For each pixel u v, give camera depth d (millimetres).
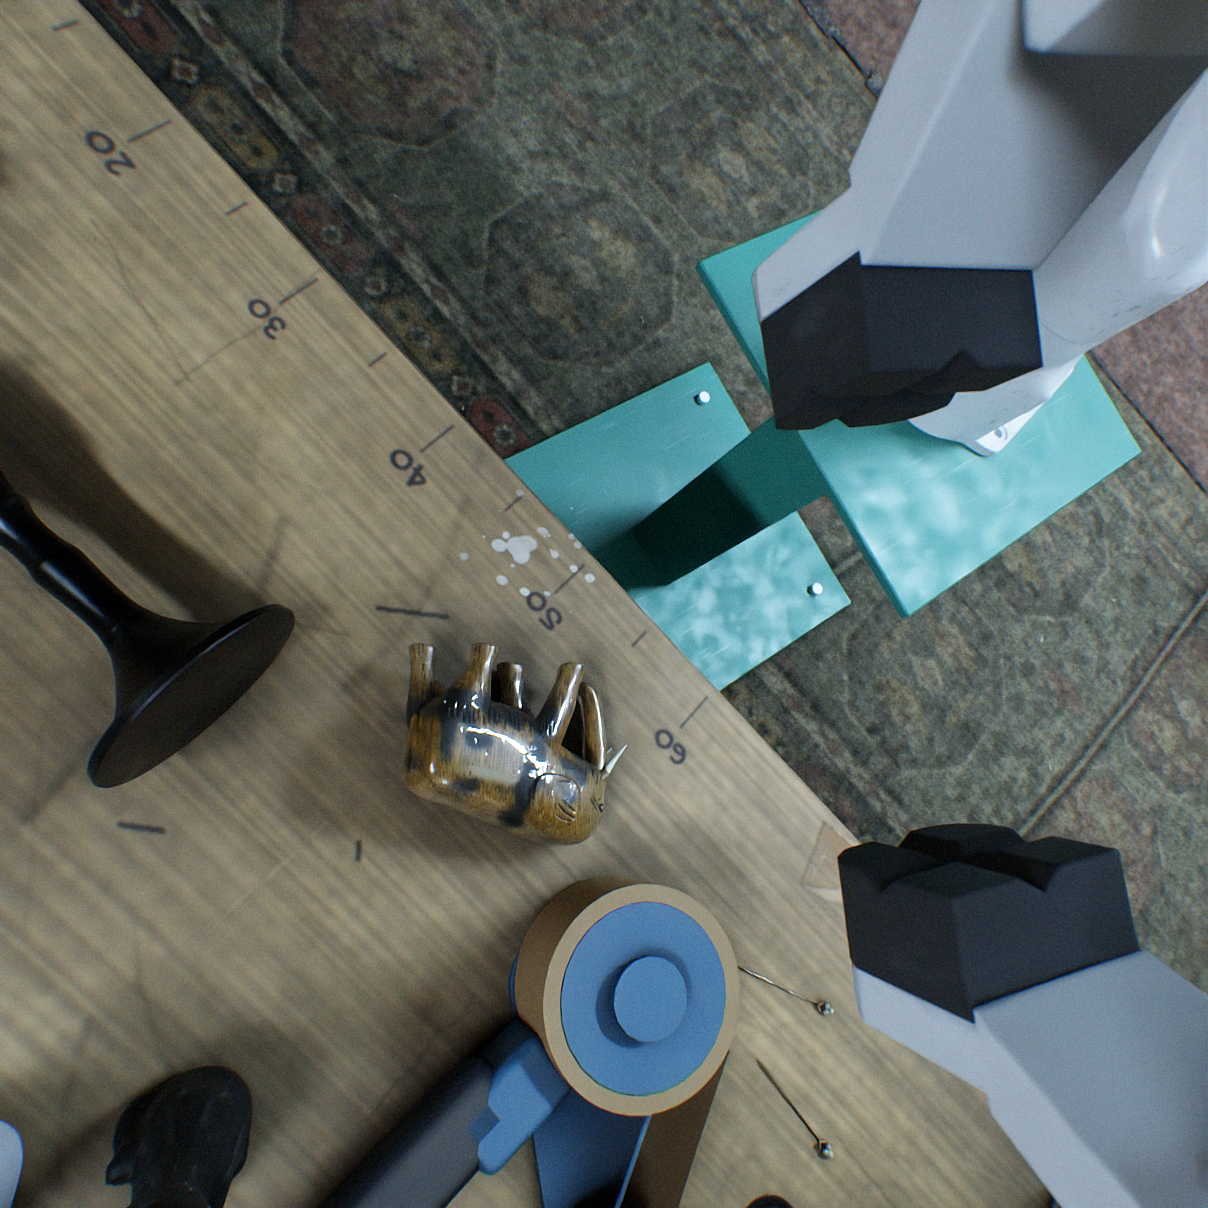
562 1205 401
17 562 384
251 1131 370
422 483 452
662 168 1472
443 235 1309
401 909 407
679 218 1463
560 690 422
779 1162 443
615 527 1293
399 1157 349
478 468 464
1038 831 1454
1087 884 72
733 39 1583
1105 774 1527
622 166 1445
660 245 1439
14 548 346
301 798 402
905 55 61
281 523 424
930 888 70
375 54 1332
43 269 412
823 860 485
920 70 60
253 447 427
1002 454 795
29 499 390
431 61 1363
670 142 1488
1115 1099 61
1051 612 1563
